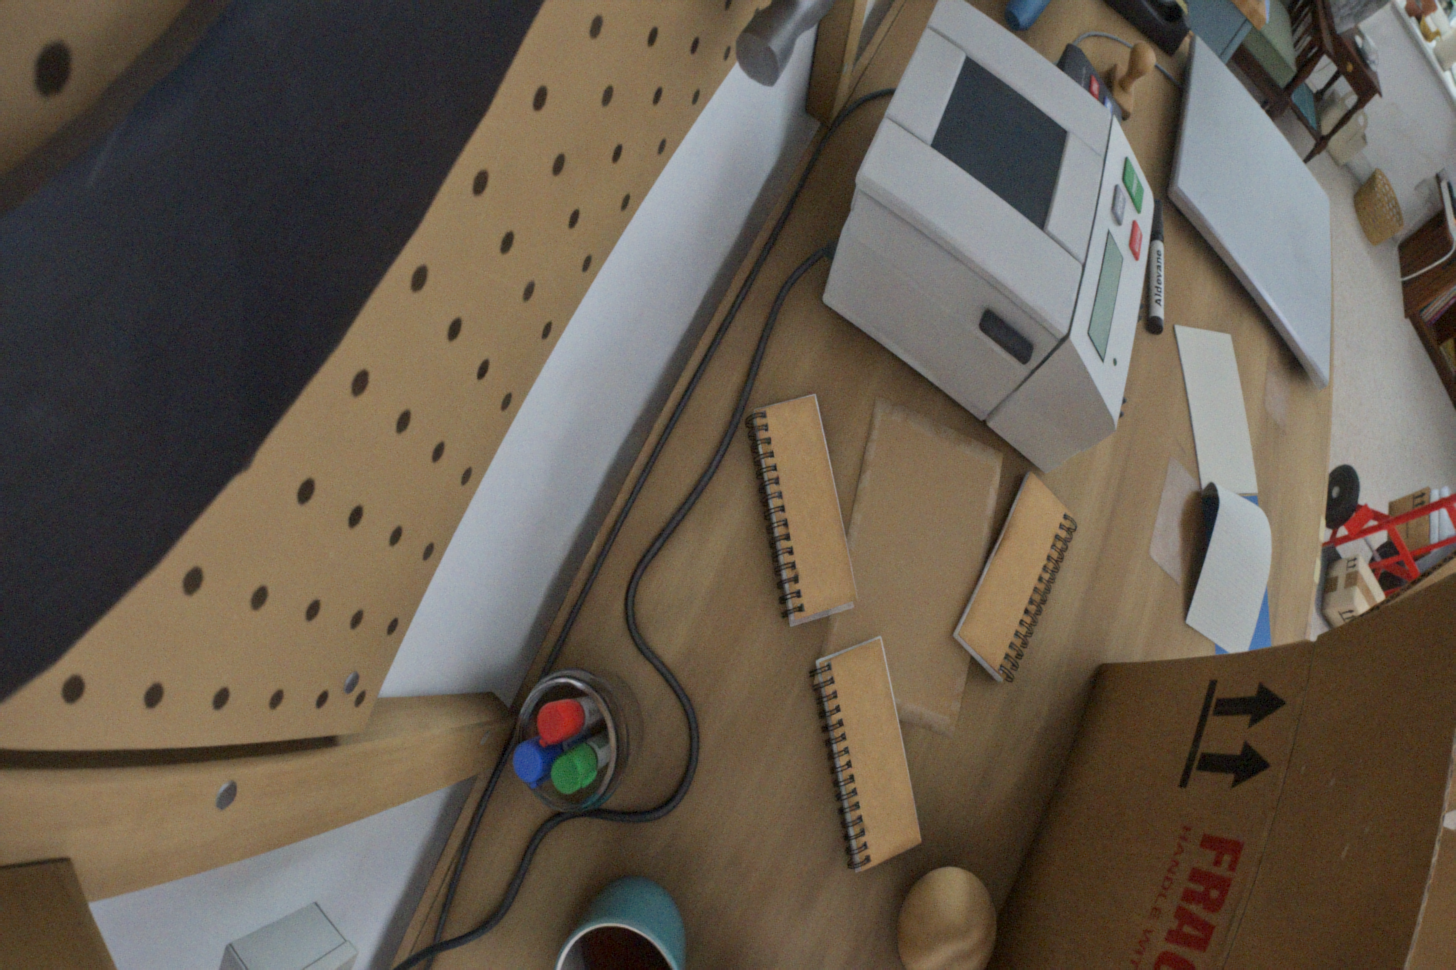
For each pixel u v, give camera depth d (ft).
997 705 1.419
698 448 1.530
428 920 1.287
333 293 0.240
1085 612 1.466
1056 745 1.398
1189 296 1.672
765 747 1.397
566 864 1.333
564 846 1.341
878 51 1.803
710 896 1.327
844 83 1.628
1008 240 1.125
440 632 1.023
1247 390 1.615
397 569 0.602
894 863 1.345
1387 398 4.898
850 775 1.371
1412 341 5.148
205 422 0.193
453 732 1.010
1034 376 1.257
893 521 1.502
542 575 1.445
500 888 1.314
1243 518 1.428
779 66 0.617
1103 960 0.885
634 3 0.537
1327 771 0.553
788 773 1.386
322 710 0.547
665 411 1.548
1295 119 5.748
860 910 1.322
